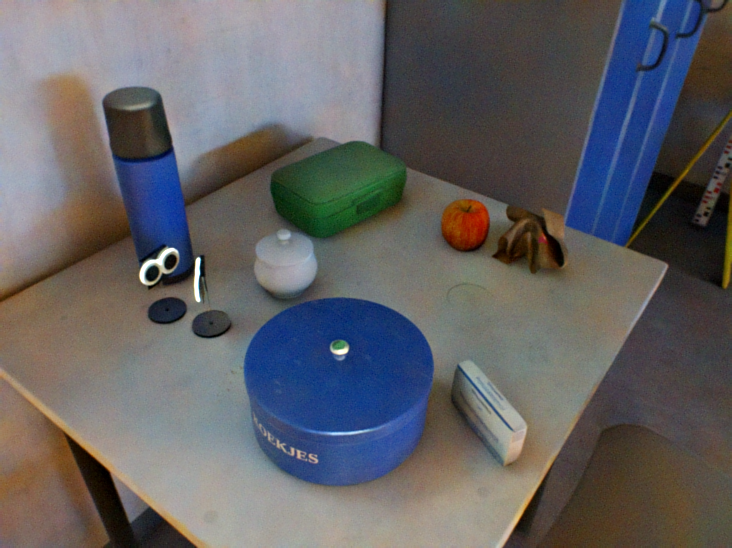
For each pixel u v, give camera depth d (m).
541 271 0.923
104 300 0.841
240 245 0.953
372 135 1.461
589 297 0.877
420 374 0.631
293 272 0.815
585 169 1.276
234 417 0.690
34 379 0.726
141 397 0.709
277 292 0.830
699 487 0.949
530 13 1.132
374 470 0.620
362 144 1.075
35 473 1.027
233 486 0.622
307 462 0.606
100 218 0.935
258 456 0.651
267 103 1.131
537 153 1.260
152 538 1.345
